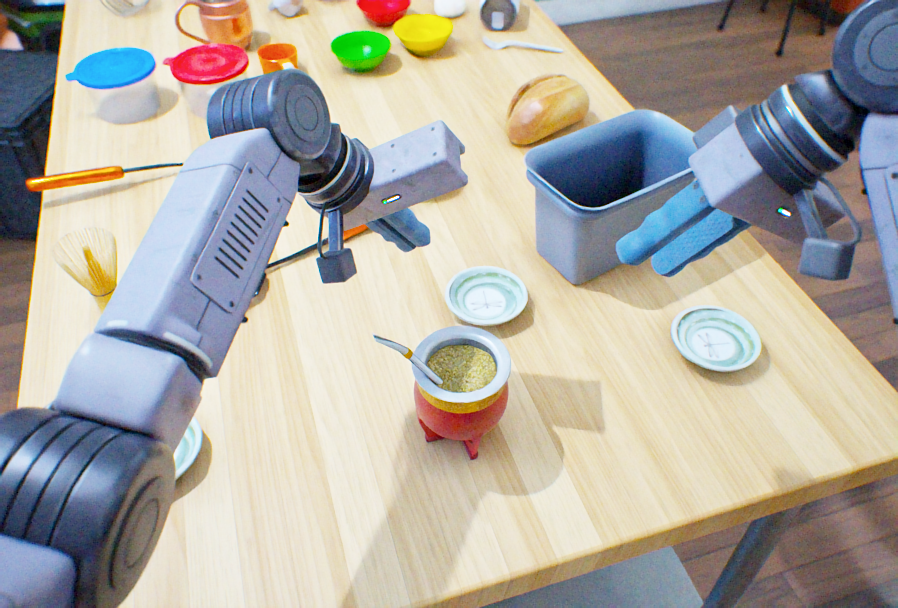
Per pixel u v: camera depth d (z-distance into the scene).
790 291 0.901
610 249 0.888
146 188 1.048
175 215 0.490
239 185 0.501
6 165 2.088
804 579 1.528
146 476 0.389
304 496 0.705
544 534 0.677
